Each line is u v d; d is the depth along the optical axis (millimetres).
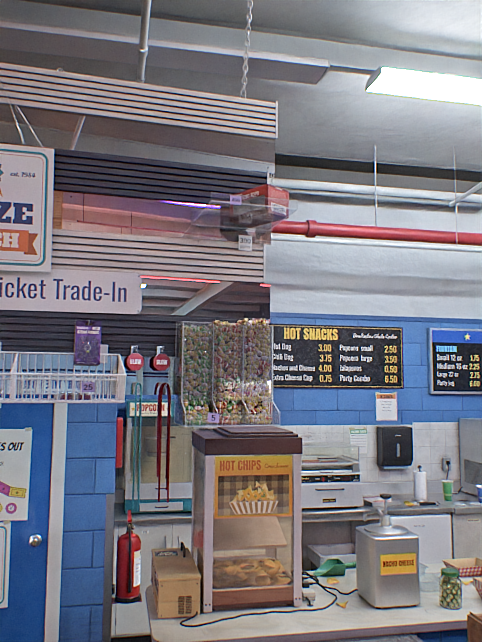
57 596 3315
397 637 2237
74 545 3375
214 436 2402
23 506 3341
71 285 2139
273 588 2305
